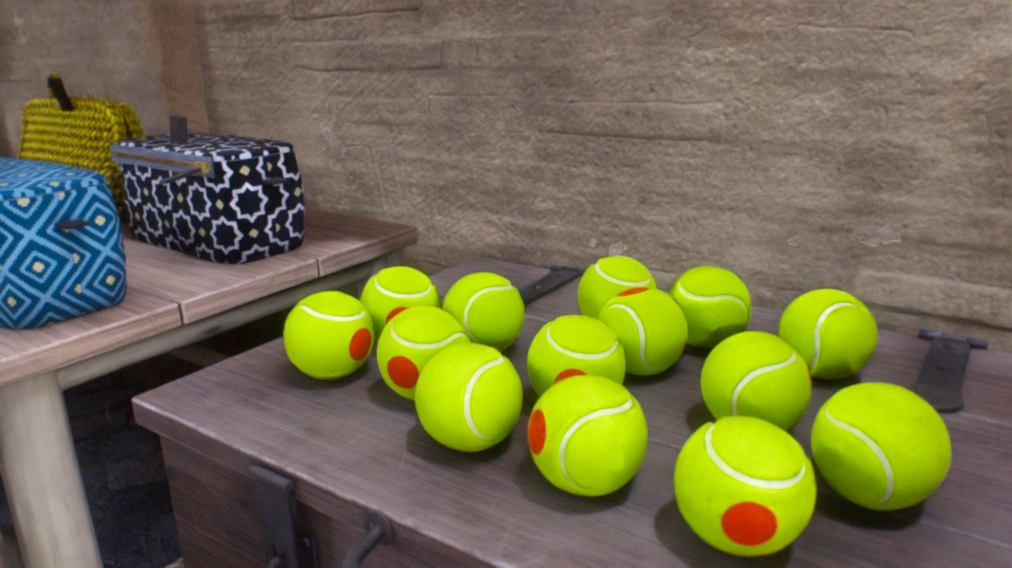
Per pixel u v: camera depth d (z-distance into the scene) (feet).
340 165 3.729
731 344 1.545
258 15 3.756
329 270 2.629
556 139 2.962
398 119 3.419
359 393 1.814
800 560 1.216
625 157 2.809
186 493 1.869
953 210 2.259
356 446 1.581
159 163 2.568
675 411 1.698
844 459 1.270
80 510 2.076
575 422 1.302
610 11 2.706
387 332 1.700
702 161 2.653
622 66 2.728
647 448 1.550
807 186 2.476
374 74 3.416
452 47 3.139
